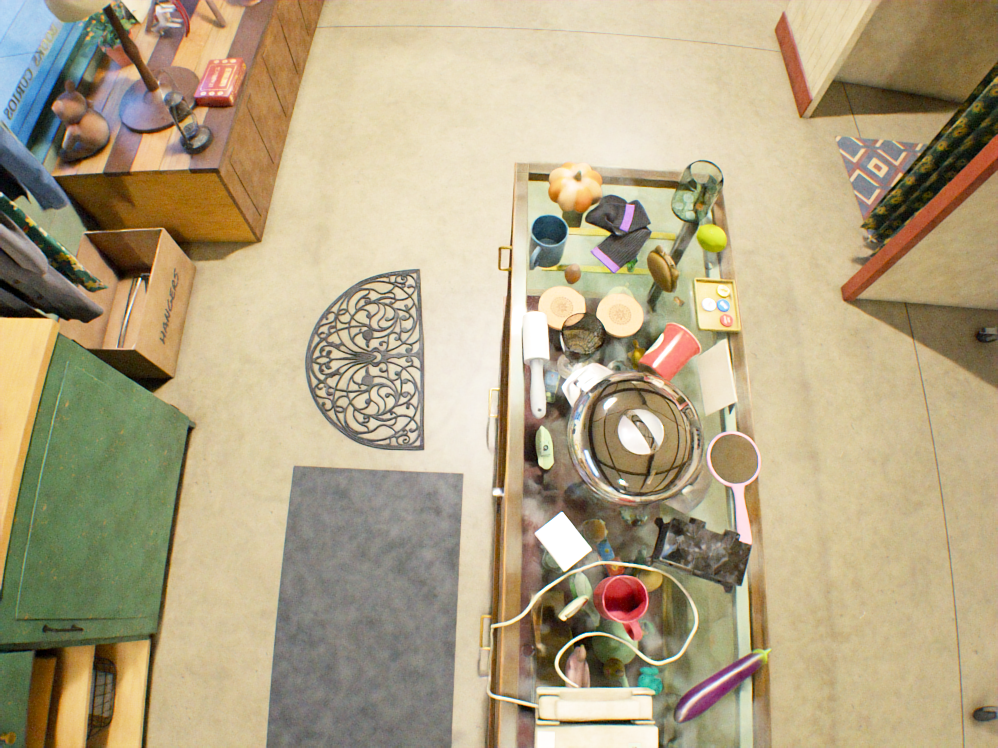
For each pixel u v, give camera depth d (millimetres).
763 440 2193
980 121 1637
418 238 2458
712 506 2106
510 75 2786
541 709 983
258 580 1986
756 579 1148
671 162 2625
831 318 2376
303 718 1833
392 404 2214
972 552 2048
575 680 1375
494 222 2491
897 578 2018
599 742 965
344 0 2975
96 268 2203
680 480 1018
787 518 2094
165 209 2211
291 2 2512
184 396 2206
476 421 2198
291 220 2481
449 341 2304
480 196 2535
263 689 1863
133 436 1713
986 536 2069
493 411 2212
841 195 2597
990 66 2597
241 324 2313
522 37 2883
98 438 1536
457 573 2011
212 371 2243
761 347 2323
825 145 2699
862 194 2600
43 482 1306
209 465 2119
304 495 2088
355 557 2020
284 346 2284
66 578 1379
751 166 2633
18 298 1515
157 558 1846
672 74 2820
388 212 2500
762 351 2317
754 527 1150
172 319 2209
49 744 1403
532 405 1183
